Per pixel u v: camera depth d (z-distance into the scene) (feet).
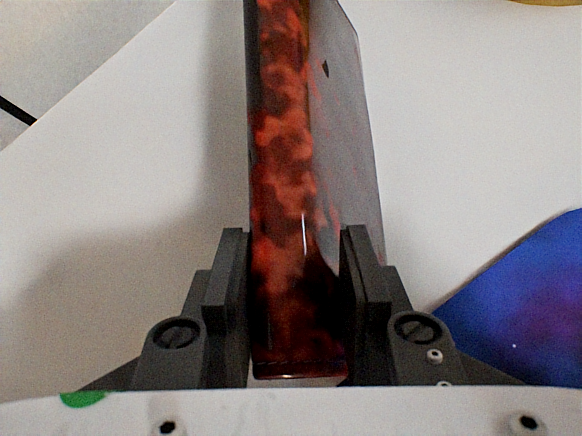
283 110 0.457
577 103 0.700
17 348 0.642
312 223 0.428
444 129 0.701
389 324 0.298
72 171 0.720
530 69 0.723
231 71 0.757
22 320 0.653
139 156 0.720
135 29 0.981
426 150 0.693
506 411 0.175
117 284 0.660
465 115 0.706
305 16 0.526
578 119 0.692
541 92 0.710
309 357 0.382
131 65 0.773
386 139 0.702
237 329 0.326
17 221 0.700
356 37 0.735
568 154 0.676
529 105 0.704
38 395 0.621
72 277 0.668
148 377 0.261
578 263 0.614
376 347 0.305
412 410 0.176
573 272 0.611
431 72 0.733
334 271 0.444
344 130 0.569
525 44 0.737
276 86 0.464
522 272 0.615
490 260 0.637
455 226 0.655
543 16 0.751
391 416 0.174
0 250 0.688
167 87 0.755
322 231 0.439
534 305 0.602
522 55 0.731
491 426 0.169
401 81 0.731
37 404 0.185
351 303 0.349
